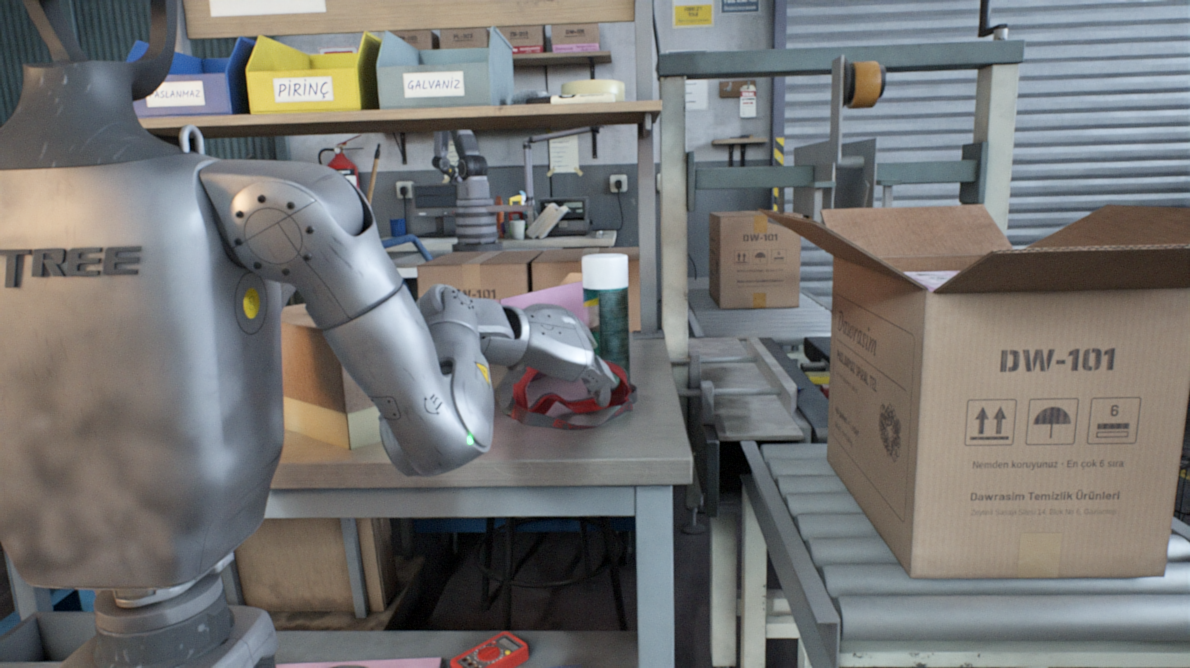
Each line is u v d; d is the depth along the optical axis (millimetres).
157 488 494
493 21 1341
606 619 1951
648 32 1314
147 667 546
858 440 1115
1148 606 853
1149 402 862
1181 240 949
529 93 1208
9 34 3840
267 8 1353
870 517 1067
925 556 911
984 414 873
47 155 463
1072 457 878
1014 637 856
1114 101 3716
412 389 530
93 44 3835
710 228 3150
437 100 1139
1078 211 3823
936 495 895
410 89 1137
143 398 479
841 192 1871
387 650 1512
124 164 463
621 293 998
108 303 464
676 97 1756
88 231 457
